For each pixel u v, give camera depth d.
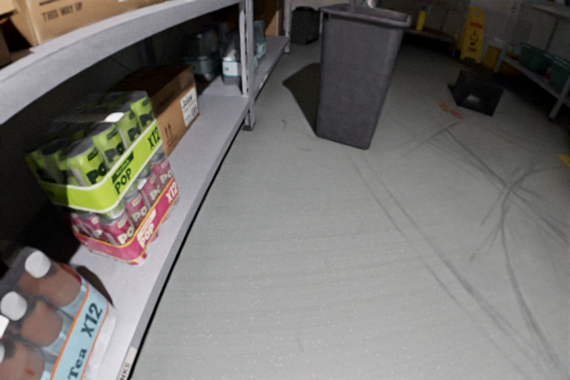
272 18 1.888
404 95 1.508
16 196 0.482
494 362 0.454
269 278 0.623
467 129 1.258
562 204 0.860
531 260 0.660
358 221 0.768
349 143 1.039
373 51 0.769
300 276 0.631
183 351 0.477
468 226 0.764
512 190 0.909
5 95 0.149
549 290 0.577
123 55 0.822
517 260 0.663
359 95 0.890
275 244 0.697
